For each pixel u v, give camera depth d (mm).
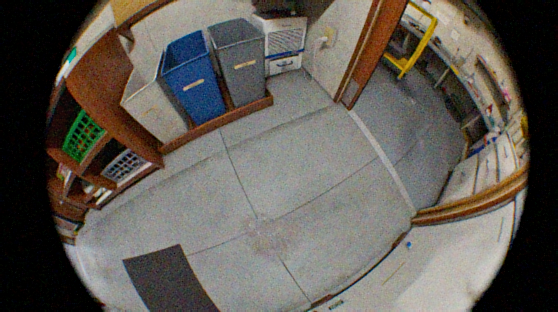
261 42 575
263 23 670
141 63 524
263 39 565
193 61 482
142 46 470
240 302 501
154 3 276
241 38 826
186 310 395
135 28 327
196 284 507
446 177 871
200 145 838
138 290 336
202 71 552
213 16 622
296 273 603
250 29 659
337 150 887
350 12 507
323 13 652
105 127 287
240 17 724
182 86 550
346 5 492
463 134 1186
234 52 557
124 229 532
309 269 614
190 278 516
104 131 325
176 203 687
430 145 987
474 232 177
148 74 623
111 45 226
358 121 988
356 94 868
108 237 441
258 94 890
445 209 499
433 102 1290
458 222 325
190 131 777
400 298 251
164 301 379
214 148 837
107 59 233
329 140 909
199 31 622
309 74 1148
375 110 1055
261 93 896
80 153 239
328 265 625
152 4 272
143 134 611
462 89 1113
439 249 317
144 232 572
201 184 748
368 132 959
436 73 1507
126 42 348
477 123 1003
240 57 598
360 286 492
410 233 631
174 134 762
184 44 638
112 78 314
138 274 413
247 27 680
